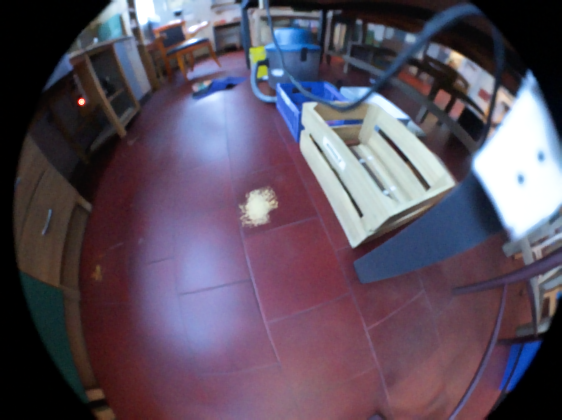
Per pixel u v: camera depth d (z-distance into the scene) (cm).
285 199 42.9
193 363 23.1
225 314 29.6
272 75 64.5
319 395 21.1
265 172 47.2
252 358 25.4
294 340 27.7
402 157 53.7
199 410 16.1
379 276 24.8
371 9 37.5
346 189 41.9
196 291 31.4
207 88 84.9
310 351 26.5
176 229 38.2
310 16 120.0
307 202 42.6
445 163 55.9
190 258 34.9
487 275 30.2
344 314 30.2
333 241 37.9
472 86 165.9
